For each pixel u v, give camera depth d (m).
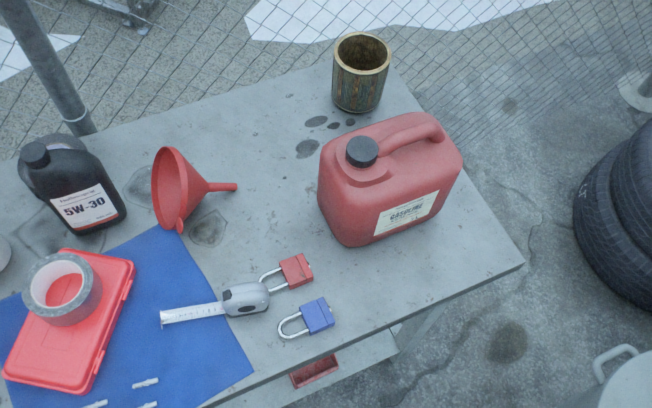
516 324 1.868
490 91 2.374
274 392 1.566
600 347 1.842
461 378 1.772
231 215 1.009
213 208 1.015
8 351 0.872
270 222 1.006
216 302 0.910
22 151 0.786
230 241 0.984
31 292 0.826
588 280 1.959
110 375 0.861
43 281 0.863
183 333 0.899
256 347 0.893
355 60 1.134
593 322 1.884
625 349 1.330
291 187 1.044
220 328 0.905
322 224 1.008
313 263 0.970
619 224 1.820
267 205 1.023
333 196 0.892
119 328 0.898
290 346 0.897
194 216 1.005
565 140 2.262
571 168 2.194
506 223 2.058
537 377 1.784
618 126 2.311
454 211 1.034
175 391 0.854
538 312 1.892
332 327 0.915
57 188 0.833
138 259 0.958
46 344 0.840
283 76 1.179
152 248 0.969
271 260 0.969
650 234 1.689
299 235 0.995
